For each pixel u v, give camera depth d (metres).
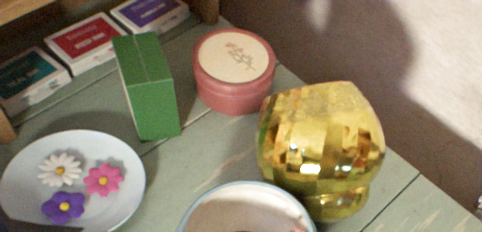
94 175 0.580
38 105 0.623
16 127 0.604
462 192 0.880
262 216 0.575
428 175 0.908
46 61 0.631
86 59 0.646
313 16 0.844
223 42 0.652
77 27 0.664
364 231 0.623
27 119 0.613
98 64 0.665
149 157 0.617
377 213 0.639
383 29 0.767
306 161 0.516
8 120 0.606
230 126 0.659
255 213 0.573
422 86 0.788
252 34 0.667
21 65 0.622
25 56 0.629
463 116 0.773
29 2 0.500
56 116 0.620
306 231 0.514
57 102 0.631
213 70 0.629
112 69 0.667
